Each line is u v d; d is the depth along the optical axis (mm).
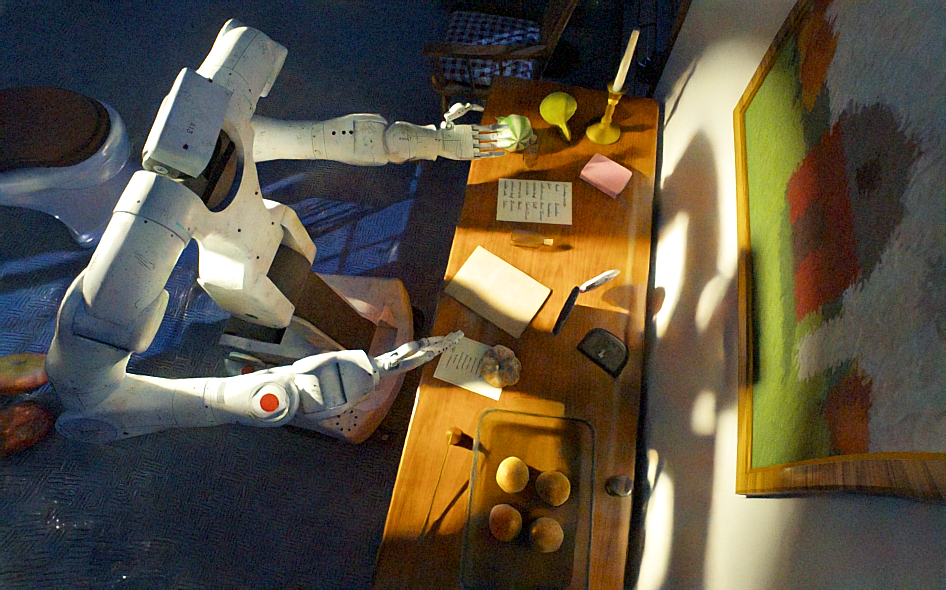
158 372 1944
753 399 621
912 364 369
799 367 525
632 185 1290
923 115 408
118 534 1715
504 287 1169
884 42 473
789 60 652
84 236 2113
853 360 433
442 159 2359
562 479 970
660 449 958
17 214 2215
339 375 812
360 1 2777
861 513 416
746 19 869
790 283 576
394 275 2123
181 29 2694
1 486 1787
